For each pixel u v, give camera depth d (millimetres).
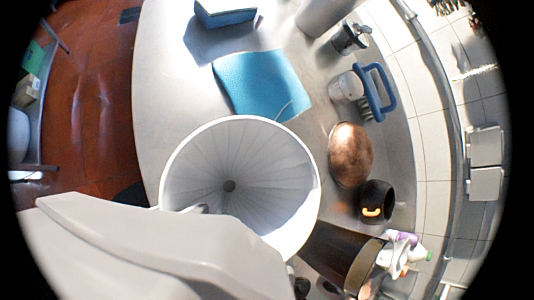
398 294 274
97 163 685
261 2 269
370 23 302
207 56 203
